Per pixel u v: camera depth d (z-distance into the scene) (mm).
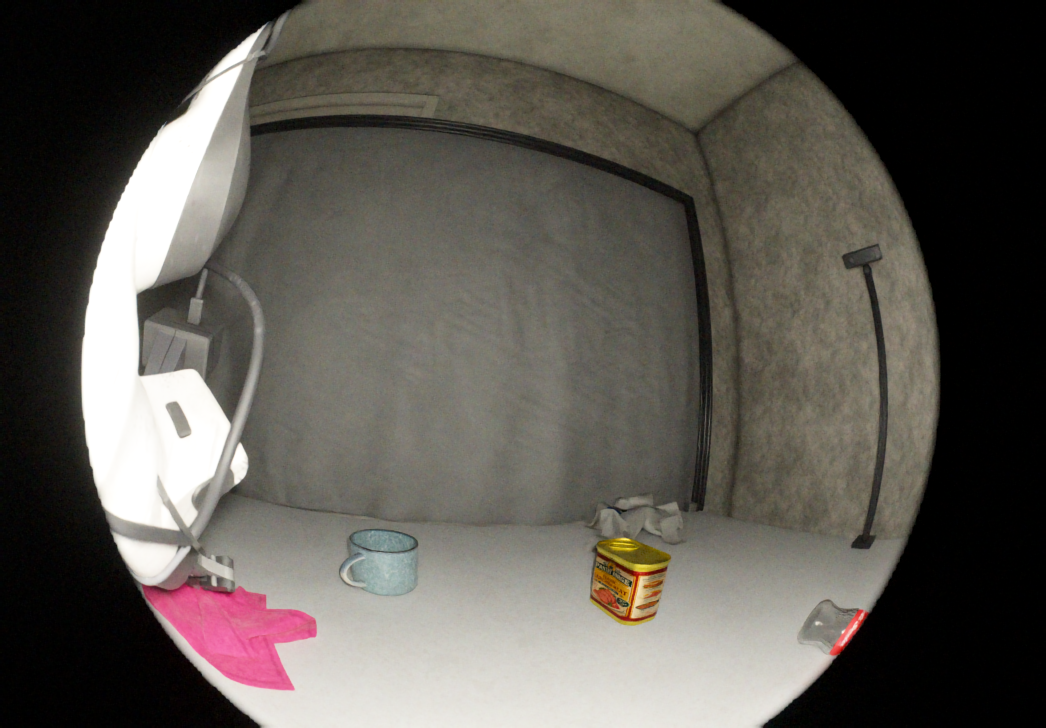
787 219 821
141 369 515
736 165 1015
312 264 687
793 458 798
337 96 782
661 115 1163
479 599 387
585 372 846
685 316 950
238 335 633
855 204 499
